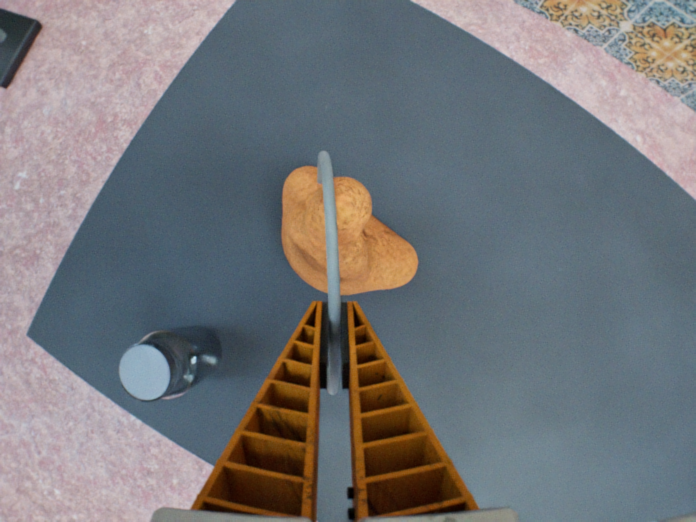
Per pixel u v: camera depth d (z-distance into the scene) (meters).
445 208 0.314
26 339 0.283
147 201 0.298
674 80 0.325
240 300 0.298
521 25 0.336
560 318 0.315
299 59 0.316
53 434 0.278
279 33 0.316
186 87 0.307
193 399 0.289
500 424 0.304
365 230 0.280
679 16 0.262
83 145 0.299
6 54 0.287
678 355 0.321
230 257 0.300
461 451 0.300
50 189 0.294
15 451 0.273
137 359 0.195
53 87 0.300
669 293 0.325
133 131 0.303
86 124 0.300
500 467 0.302
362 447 0.091
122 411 0.285
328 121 0.313
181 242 0.298
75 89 0.301
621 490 0.307
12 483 0.270
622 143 0.332
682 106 0.345
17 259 0.287
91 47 0.305
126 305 0.291
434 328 0.306
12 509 0.268
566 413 0.309
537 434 0.306
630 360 0.317
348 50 0.319
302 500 0.077
